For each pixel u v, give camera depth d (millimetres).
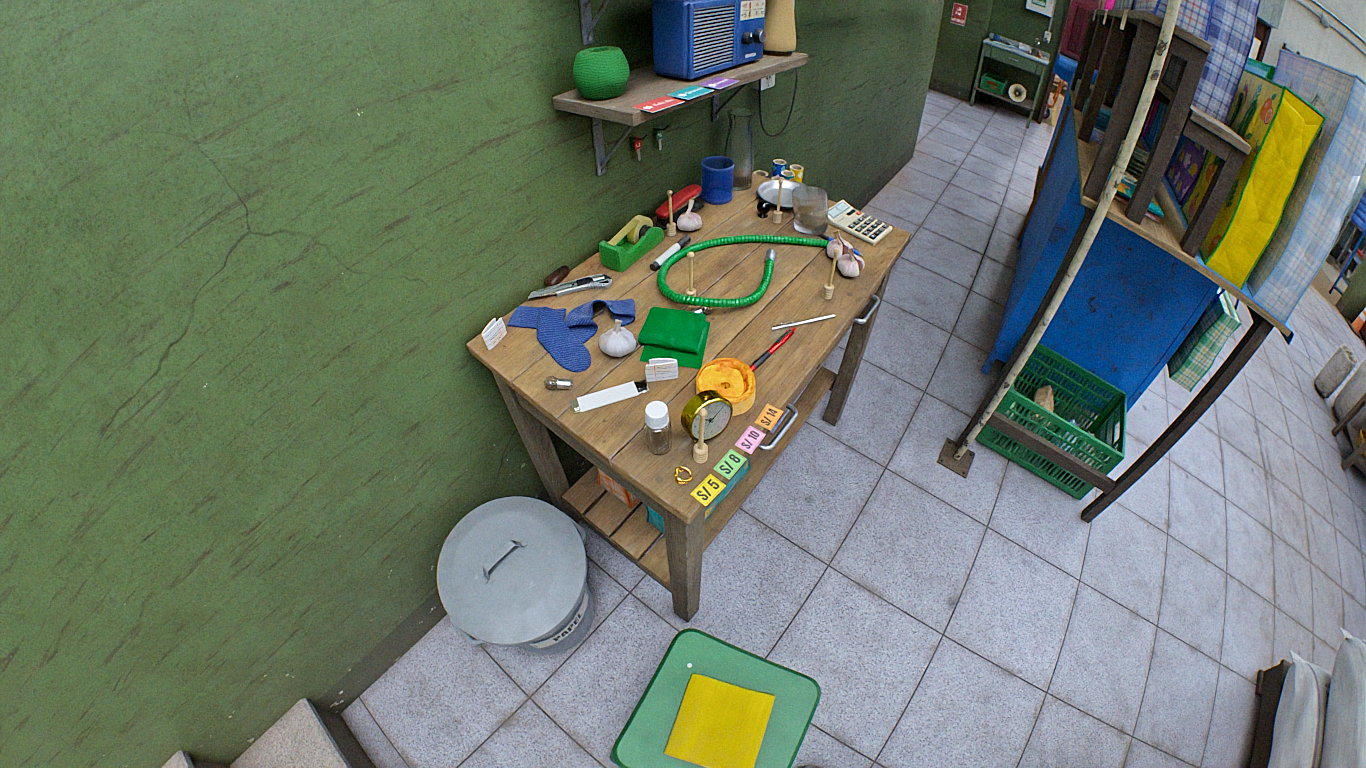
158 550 449
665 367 771
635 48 847
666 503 646
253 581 629
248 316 506
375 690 1001
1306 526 969
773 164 1435
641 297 936
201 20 286
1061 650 1003
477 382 942
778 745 632
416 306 747
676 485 662
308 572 738
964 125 3857
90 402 323
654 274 985
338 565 800
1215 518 1158
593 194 965
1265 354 1764
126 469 387
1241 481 1234
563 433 869
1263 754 441
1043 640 1037
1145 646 931
